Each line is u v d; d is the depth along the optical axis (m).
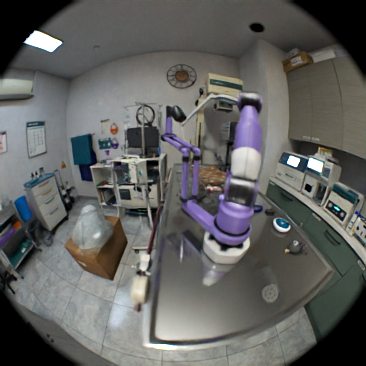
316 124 0.634
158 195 1.657
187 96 1.639
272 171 1.331
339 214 0.343
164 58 1.333
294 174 0.944
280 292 0.153
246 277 0.230
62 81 1.028
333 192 0.439
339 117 0.303
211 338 0.092
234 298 0.180
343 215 0.300
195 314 0.153
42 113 0.889
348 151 0.294
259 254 0.294
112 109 1.650
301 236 0.310
